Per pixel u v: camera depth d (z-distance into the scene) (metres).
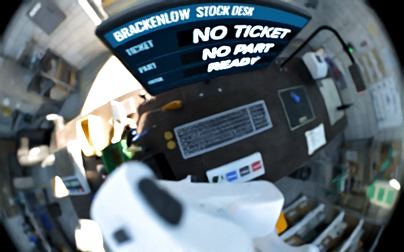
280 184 1.355
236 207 0.096
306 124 0.531
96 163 0.505
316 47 1.482
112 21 0.102
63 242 0.893
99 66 1.545
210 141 0.501
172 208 0.055
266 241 0.343
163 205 0.053
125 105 0.524
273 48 0.266
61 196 1.269
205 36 0.197
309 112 0.539
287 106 0.541
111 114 0.534
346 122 0.540
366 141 0.763
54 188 0.901
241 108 0.519
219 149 0.519
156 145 0.519
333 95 0.560
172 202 0.059
